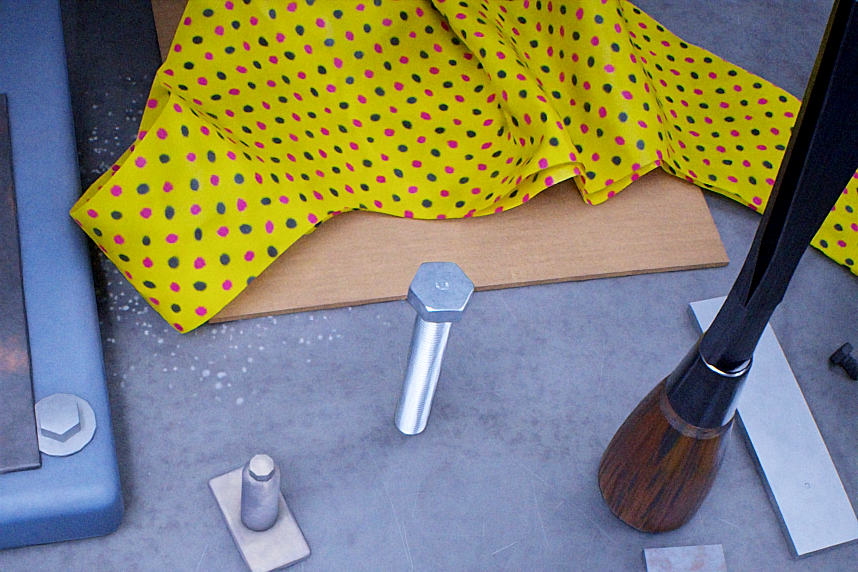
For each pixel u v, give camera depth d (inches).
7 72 21.50
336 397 20.50
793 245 14.24
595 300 21.33
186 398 20.45
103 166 22.25
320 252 21.39
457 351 20.87
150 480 19.89
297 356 20.78
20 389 18.90
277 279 21.17
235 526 19.38
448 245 21.50
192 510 19.70
